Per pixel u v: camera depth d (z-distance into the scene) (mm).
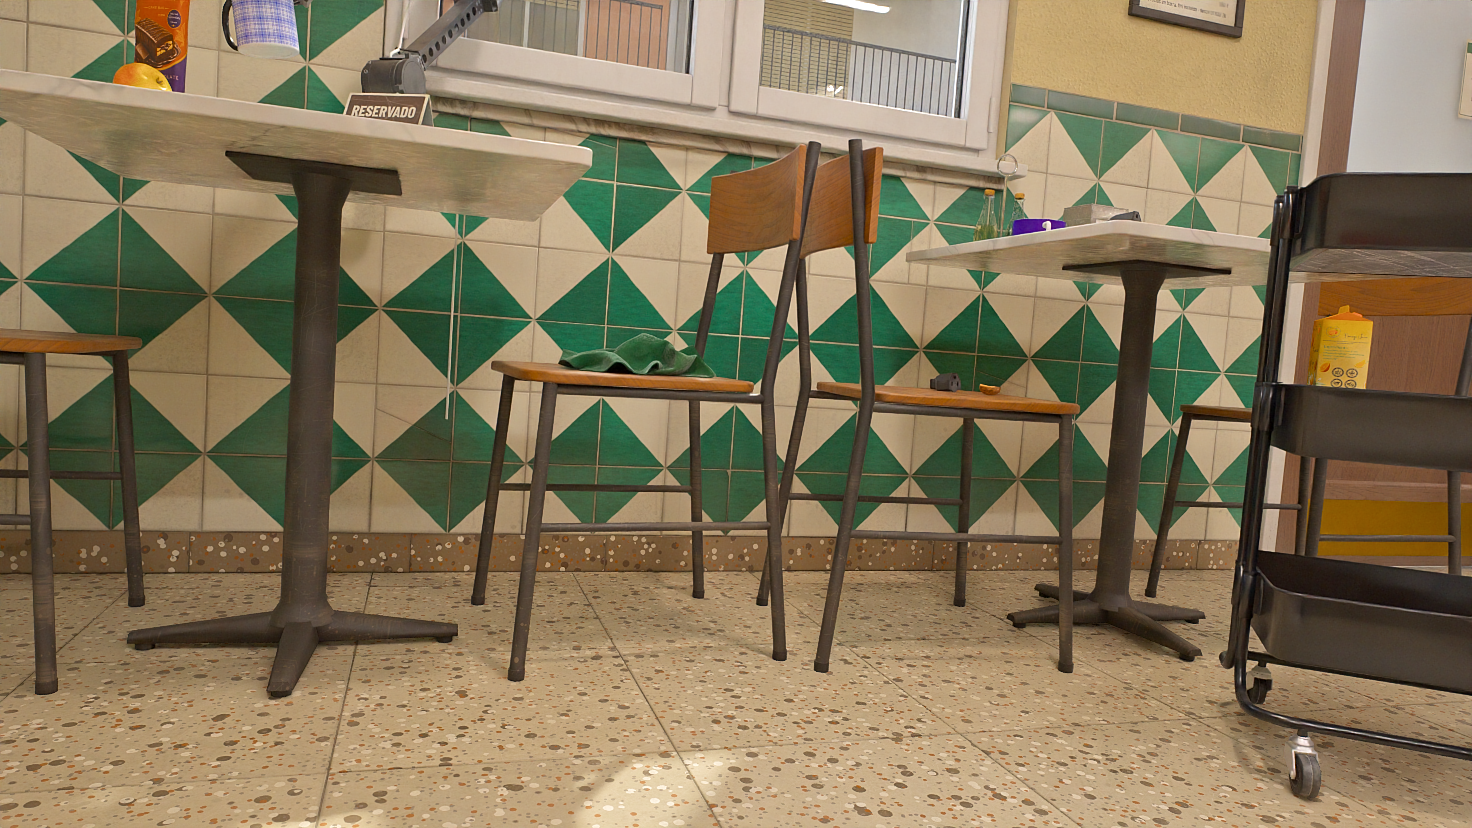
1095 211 2072
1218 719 1437
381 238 1879
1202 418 2176
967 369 2303
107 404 1760
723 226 1820
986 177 2252
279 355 1841
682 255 2066
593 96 2014
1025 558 2399
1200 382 2519
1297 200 1280
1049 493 2404
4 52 1667
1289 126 2538
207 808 968
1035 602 2079
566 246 1989
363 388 1892
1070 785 1170
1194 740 1347
